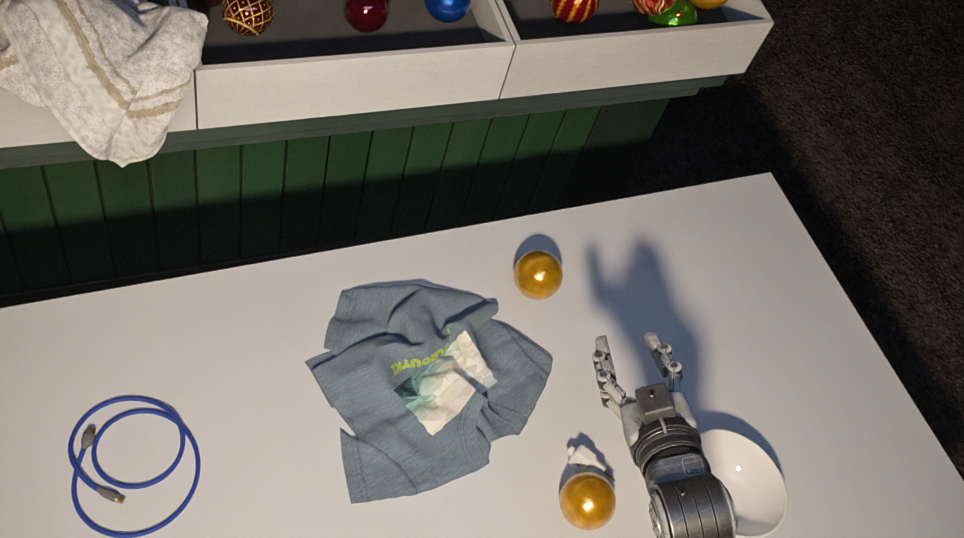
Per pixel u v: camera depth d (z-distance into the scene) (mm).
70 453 1135
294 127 1241
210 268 1916
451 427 1252
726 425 1354
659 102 1936
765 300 1489
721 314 1457
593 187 2127
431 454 1235
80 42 1046
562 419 1305
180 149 1218
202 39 1117
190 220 1783
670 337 1415
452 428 1251
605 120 1929
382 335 1305
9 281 1769
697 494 885
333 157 1760
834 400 1415
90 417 1173
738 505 1282
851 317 1506
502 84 1300
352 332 1293
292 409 1231
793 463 1344
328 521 1164
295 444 1207
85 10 1053
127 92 1063
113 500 1119
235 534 1134
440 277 1387
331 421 1234
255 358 1259
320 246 1987
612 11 1415
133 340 1237
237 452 1187
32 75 1034
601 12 1409
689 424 960
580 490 1186
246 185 1751
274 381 1247
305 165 1755
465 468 1233
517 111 1370
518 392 1310
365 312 1323
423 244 1411
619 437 1308
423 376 1283
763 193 1611
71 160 1176
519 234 1458
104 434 1165
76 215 1676
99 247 1768
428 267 1392
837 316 1502
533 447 1273
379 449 1217
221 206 1779
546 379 1330
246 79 1144
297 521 1157
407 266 1385
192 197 1730
